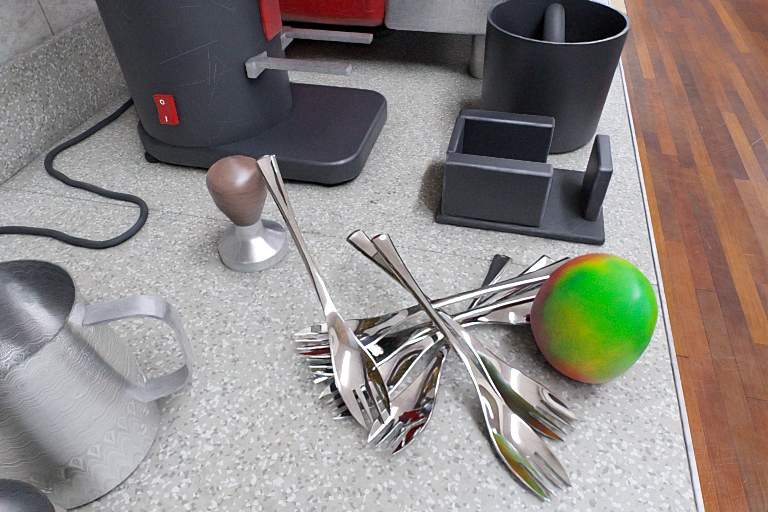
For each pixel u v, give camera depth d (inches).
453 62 27.68
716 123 91.69
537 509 11.11
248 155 19.39
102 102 24.61
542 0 21.54
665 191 77.68
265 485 11.60
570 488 11.42
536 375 13.53
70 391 9.70
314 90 23.00
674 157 84.20
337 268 16.54
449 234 17.63
